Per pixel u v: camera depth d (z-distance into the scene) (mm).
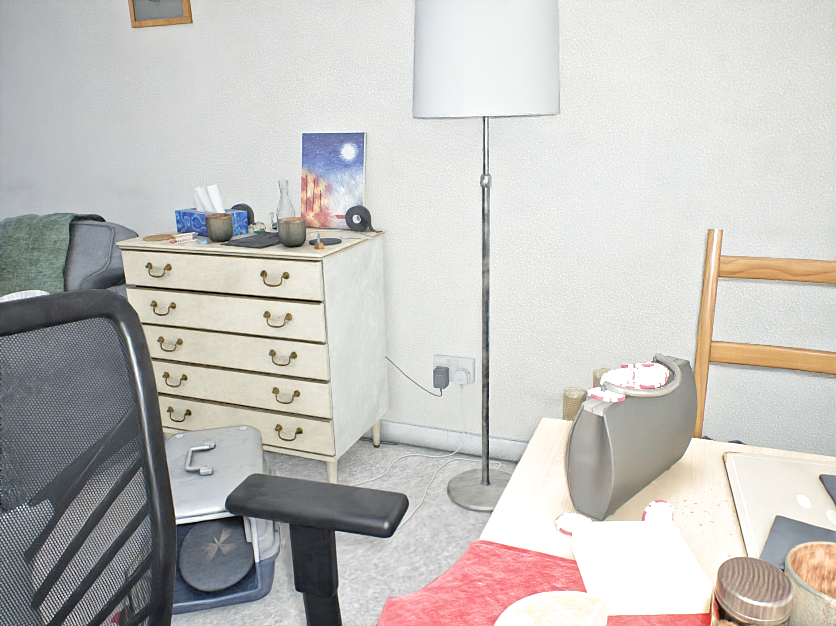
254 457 1883
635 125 1986
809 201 1877
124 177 2731
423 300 2393
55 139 2809
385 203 2345
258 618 1698
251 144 2475
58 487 803
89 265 2476
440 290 2358
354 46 2232
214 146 2536
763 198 1916
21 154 2901
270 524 1759
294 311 2039
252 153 2484
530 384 2331
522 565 688
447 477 2324
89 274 2488
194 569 1841
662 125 1960
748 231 1953
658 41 1905
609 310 2162
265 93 2398
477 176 2200
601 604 591
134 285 2282
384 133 2276
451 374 2394
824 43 1767
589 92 2007
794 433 2058
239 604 1748
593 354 2221
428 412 2511
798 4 1764
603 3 1929
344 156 2316
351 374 2217
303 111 2363
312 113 2353
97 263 2475
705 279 1456
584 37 1972
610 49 1955
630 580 619
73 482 802
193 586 1789
